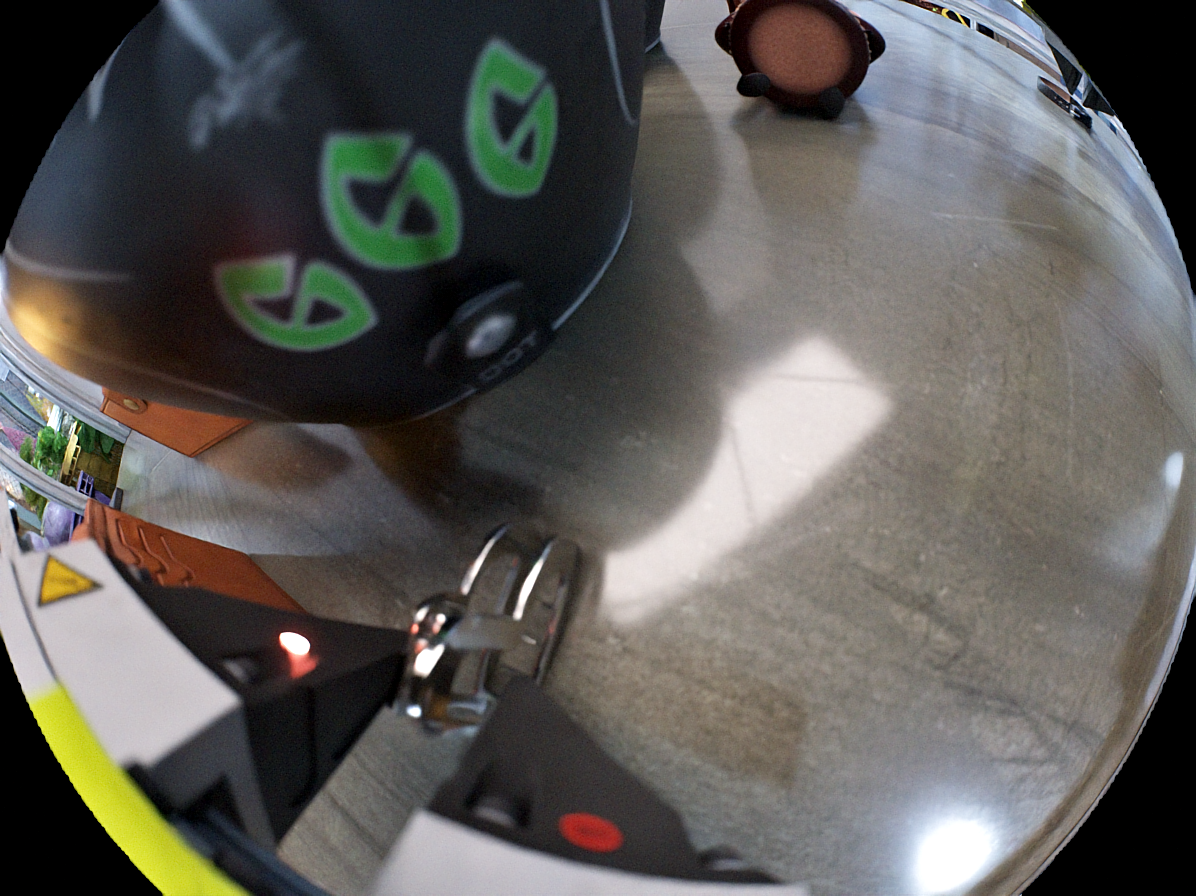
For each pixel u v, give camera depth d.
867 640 0.079
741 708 0.083
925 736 0.064
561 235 0.097
